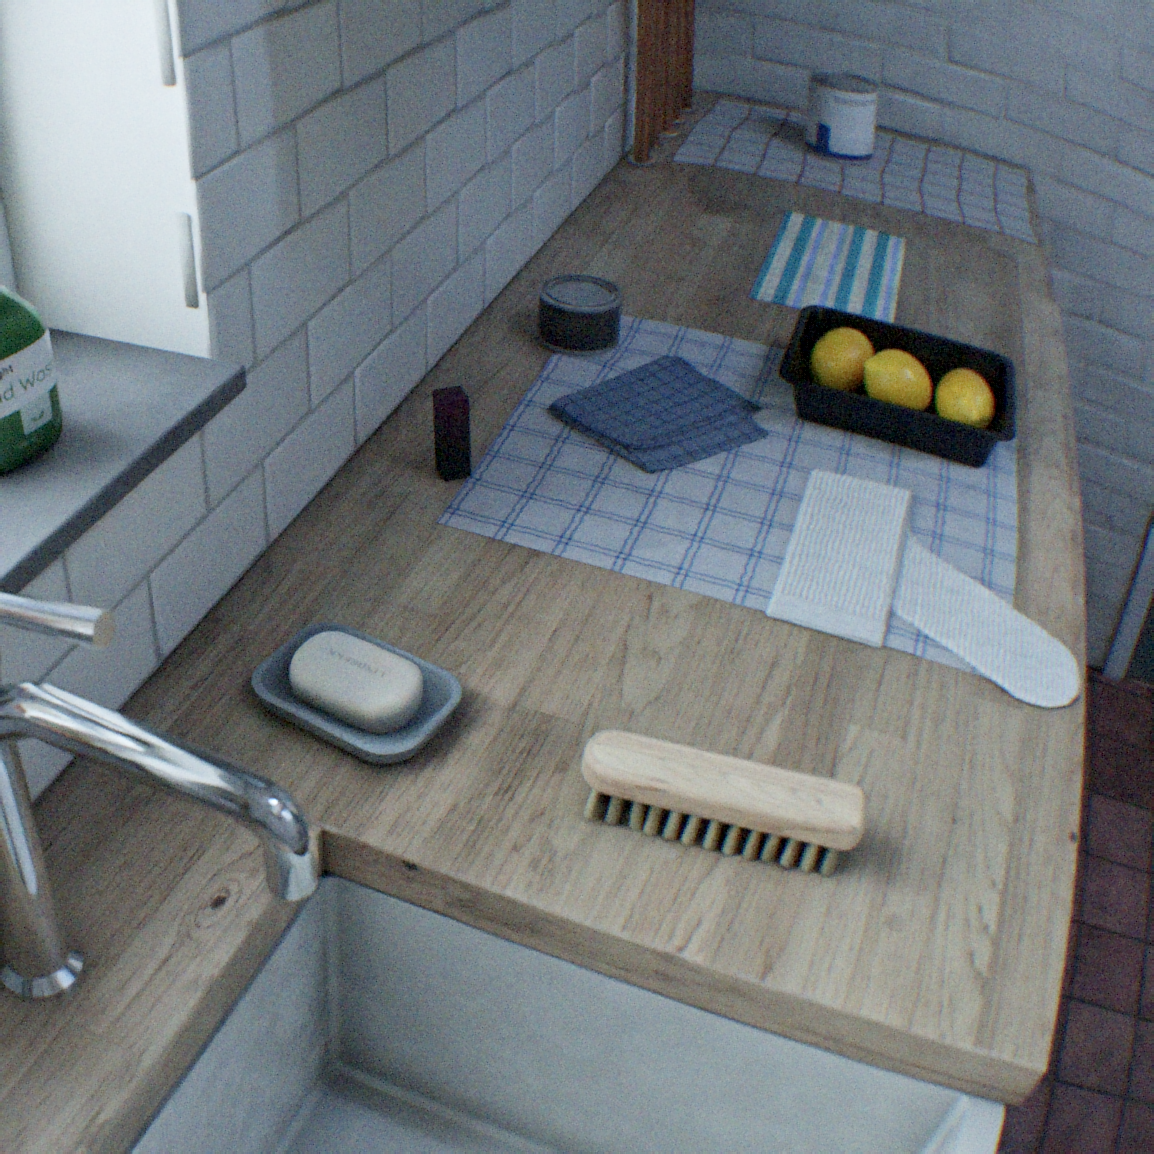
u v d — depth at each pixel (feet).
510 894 2.246
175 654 2.890
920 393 3.264
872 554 2.849
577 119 4.552
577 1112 2.495
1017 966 1.895
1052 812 2.155
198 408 2.534
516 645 2.786
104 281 2.743
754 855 2.214
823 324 3.630
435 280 3.670
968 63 5.101
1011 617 2.612
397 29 3.036
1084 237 5.177
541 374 3.742
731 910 2.137
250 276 2.746
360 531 3.194
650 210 4.753
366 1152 2.696
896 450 3.239
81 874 2.401
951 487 3.073
